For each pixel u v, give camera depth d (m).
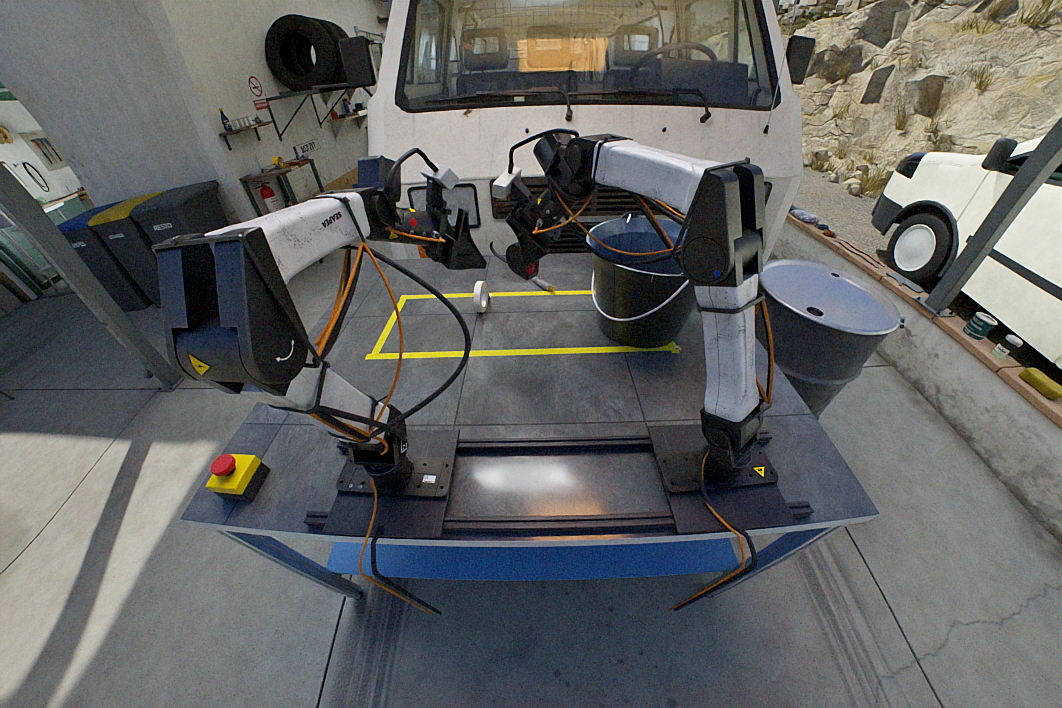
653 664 0.874
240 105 2.299
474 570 0.896
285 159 2.901
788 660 0.845
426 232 0.515
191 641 0.867
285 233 0.271
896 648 0.817
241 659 0.852
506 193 0.552
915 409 1.507
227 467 0.499
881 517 1.132
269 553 0.656
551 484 0.558
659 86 1.233
